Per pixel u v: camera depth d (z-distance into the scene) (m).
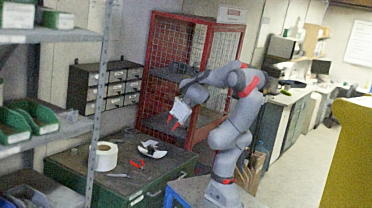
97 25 2.114
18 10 1.255
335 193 3.390
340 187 3.352
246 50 4.390
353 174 3.260
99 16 2.107
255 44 4.541
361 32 7.581
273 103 4.419
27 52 1.765
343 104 3.244
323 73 7.802
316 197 4.167
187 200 1.853
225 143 1.780
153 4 2.524
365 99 3.404
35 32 1.269
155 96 2.851
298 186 4.358
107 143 2.082
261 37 4.711
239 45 2.825
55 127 1.459
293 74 7.007
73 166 1.993
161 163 2.206
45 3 1.774
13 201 1.536
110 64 2.210
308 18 6.725
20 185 1.636
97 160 1.971
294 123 5.167
